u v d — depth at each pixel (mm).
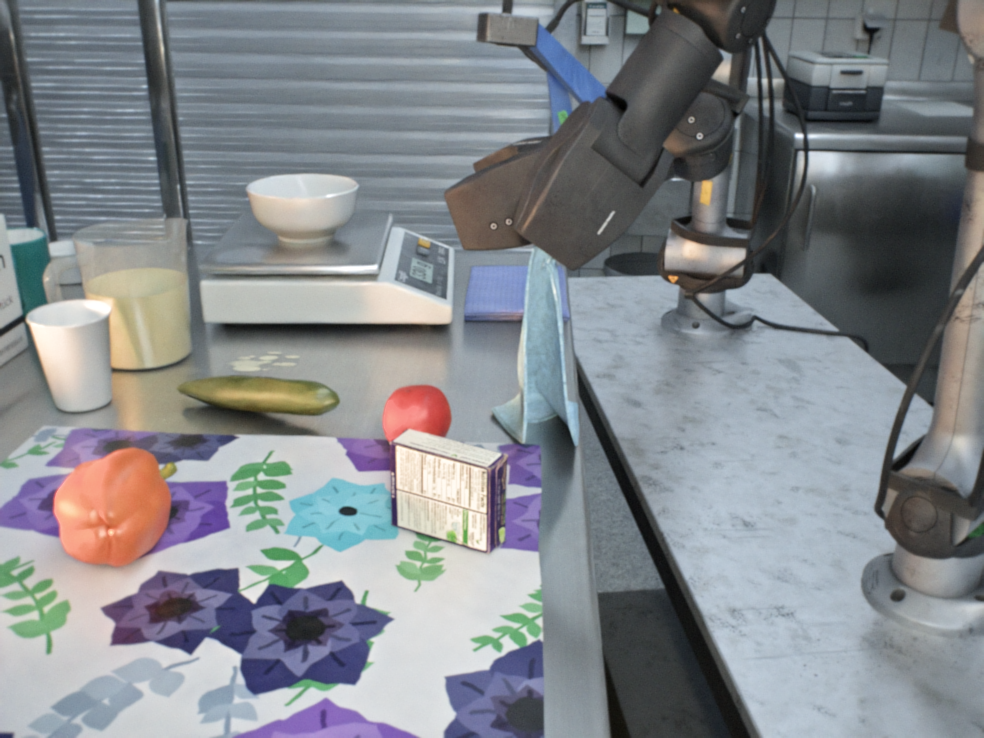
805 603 789
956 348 707
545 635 634
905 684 702
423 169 3212
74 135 3217
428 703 574
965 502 691
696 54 774
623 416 1107
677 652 1506
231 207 3289
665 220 2938
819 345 1317
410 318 1138
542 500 792
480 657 612
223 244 1184
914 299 2635
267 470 830
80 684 586
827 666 719
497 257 1428
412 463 719
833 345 1318
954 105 2988
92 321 899
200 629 634
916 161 2492
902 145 2478
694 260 1315
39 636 626
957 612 752
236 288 1118
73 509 657
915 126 2603
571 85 807
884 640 747
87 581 681
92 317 954
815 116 2644
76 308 951
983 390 707
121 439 880
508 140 3163
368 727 556
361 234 1234
